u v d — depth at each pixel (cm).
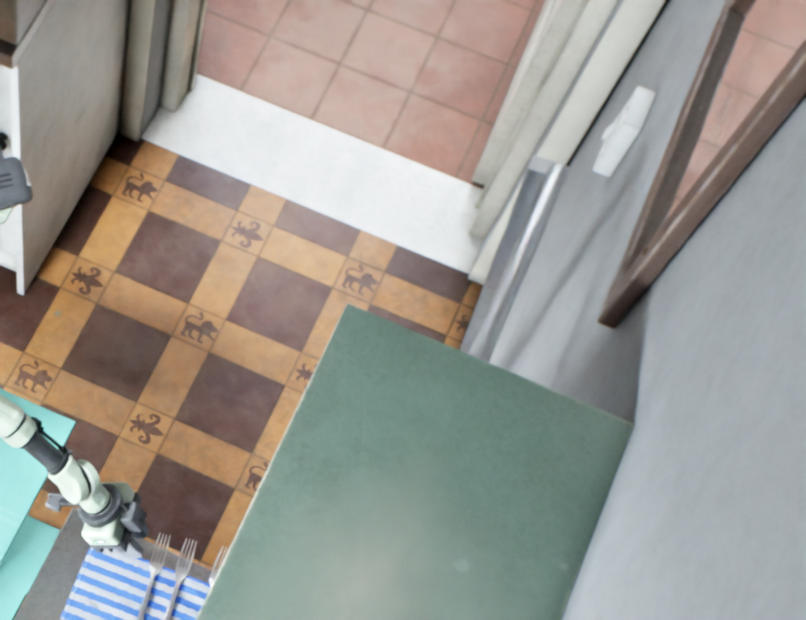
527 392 115.7
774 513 72.3
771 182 106.7
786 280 90.2
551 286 220.8
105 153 350.8
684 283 121.3
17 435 188.8
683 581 82.3
